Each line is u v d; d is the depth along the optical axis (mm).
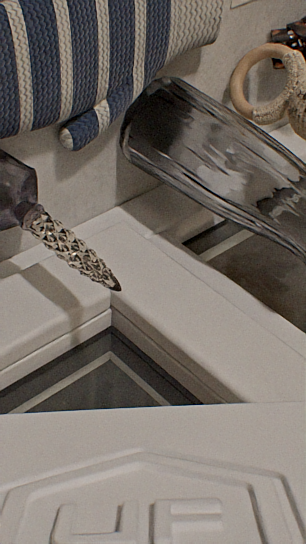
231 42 677
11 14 482
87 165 634
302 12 726
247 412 125
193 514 91
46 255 632
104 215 676
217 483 102
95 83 561
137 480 104
